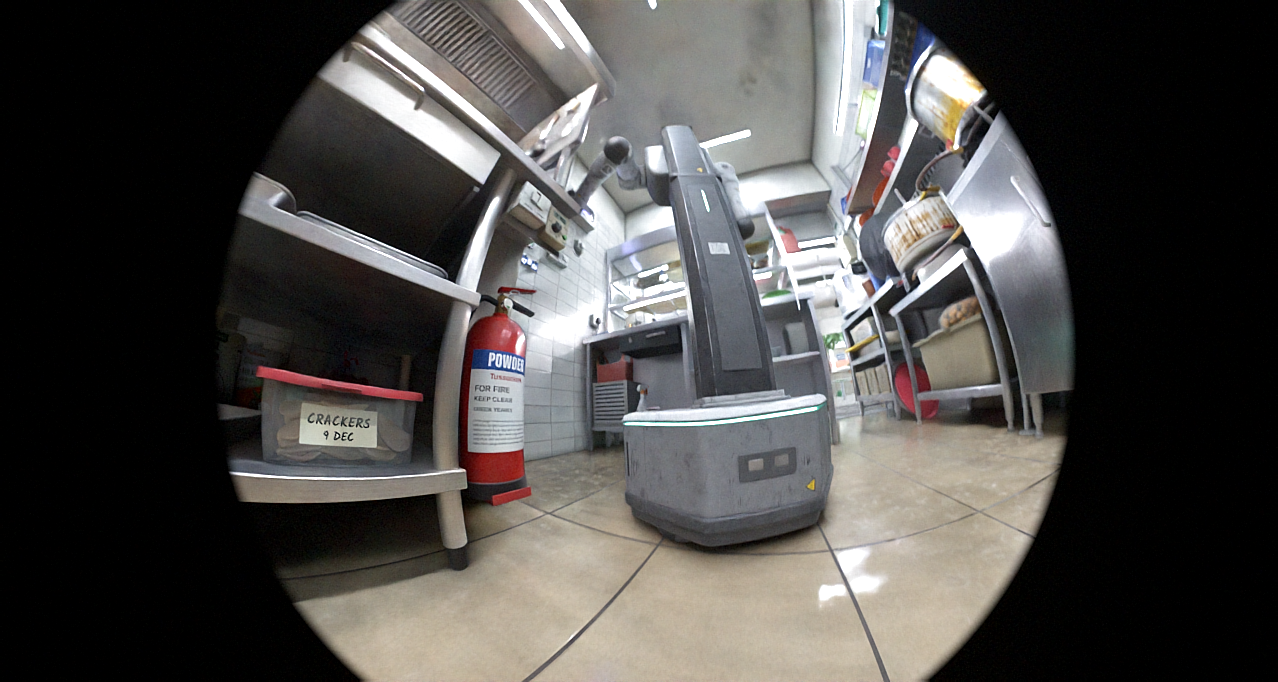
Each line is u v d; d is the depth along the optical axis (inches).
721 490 11.26
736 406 13.00
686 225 19.69
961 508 4.83
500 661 3.12
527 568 9.55
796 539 10.69
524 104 33.99
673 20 24.34
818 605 5.02
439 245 22.02
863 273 48.84
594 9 20.29
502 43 18.80
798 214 76.36
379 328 12.84
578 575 9.60
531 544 12.34
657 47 32.75
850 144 37.97
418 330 14.69
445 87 6.75
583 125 22.16
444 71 16.47
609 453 51.15
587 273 69.65
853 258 60.13
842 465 21.35
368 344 15.86
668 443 14.01
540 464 38.11
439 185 11.13
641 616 6.62
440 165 9.65
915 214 19.49
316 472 3.33
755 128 57.68
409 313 11.68
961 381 16.04
